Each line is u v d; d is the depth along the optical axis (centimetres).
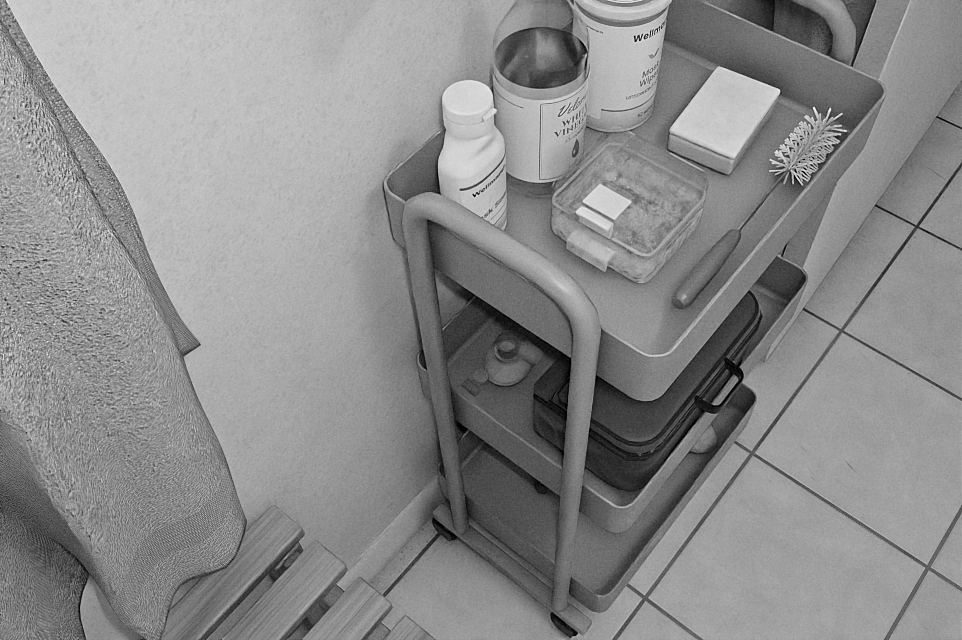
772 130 92.1
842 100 89.6
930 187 178.2
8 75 39.9
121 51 55.7
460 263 79.5
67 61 53.1
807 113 93.1
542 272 67.5
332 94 73.4
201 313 75.0
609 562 127.3
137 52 56.6
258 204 73.4
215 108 64.3
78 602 74.1
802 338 159.7
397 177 82.1
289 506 105.9
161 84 59.4
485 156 75.3
